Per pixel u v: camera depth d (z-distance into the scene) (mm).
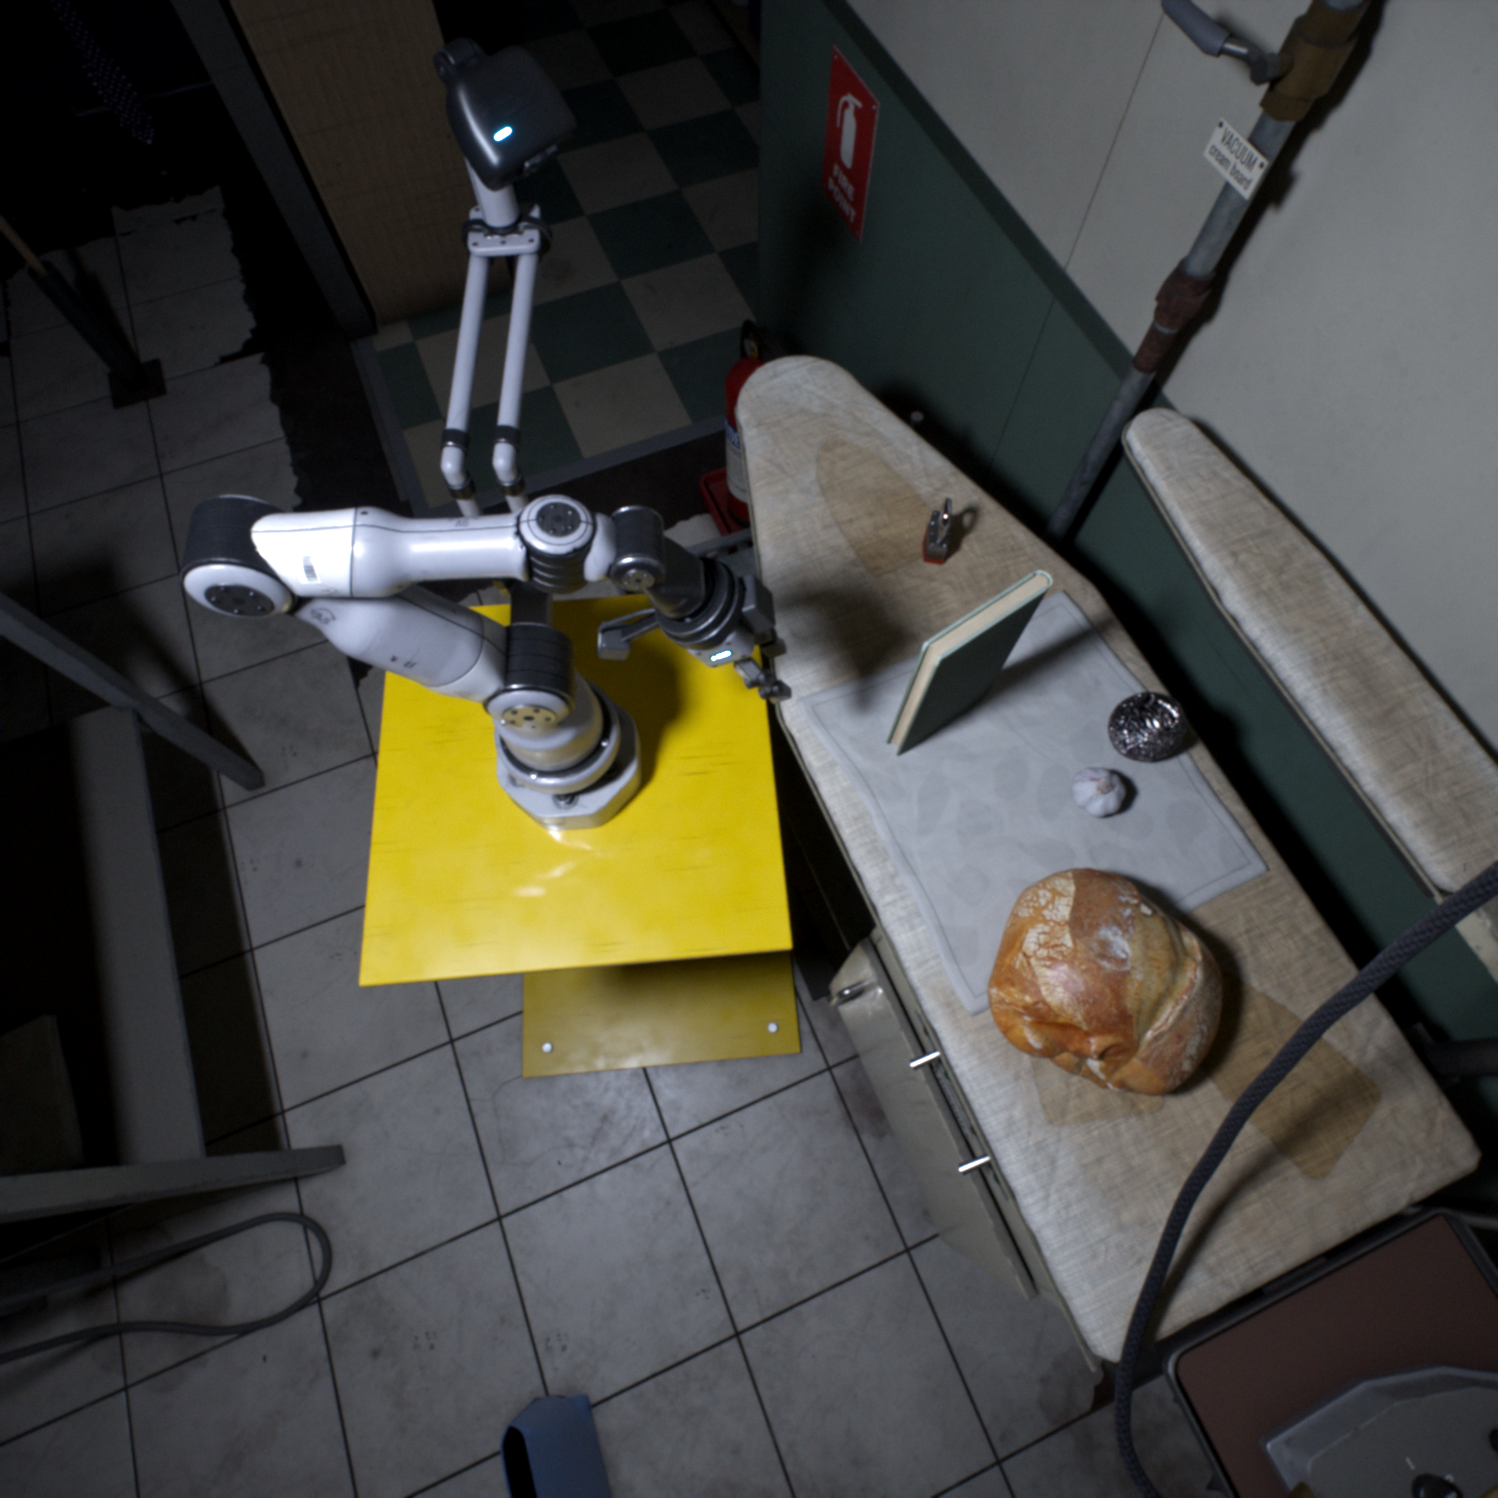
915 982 809
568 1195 1551
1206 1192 732
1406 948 470
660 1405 1429
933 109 1148
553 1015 1661
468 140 631
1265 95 657
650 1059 1629
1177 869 841
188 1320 1479
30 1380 1447
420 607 612
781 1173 1563
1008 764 886
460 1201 1548
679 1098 1614
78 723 1467
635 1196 1550
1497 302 621
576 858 873
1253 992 795
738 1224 1532
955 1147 967
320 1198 1551
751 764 912
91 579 2076
